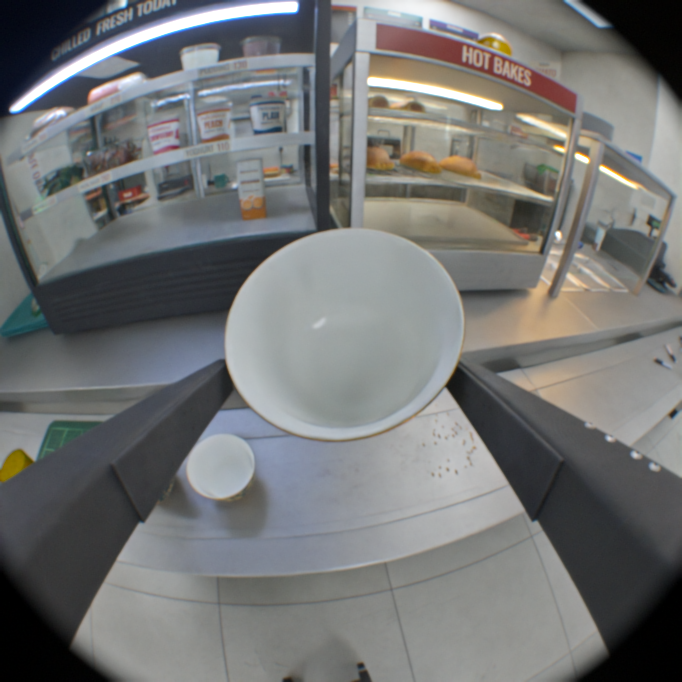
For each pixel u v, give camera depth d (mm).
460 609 695
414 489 342
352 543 288
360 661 562
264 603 730
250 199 490
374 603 749
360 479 354
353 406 132
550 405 58
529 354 517
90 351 445
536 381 483
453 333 96
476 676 446
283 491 338
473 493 328
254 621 666
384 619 696
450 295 101
